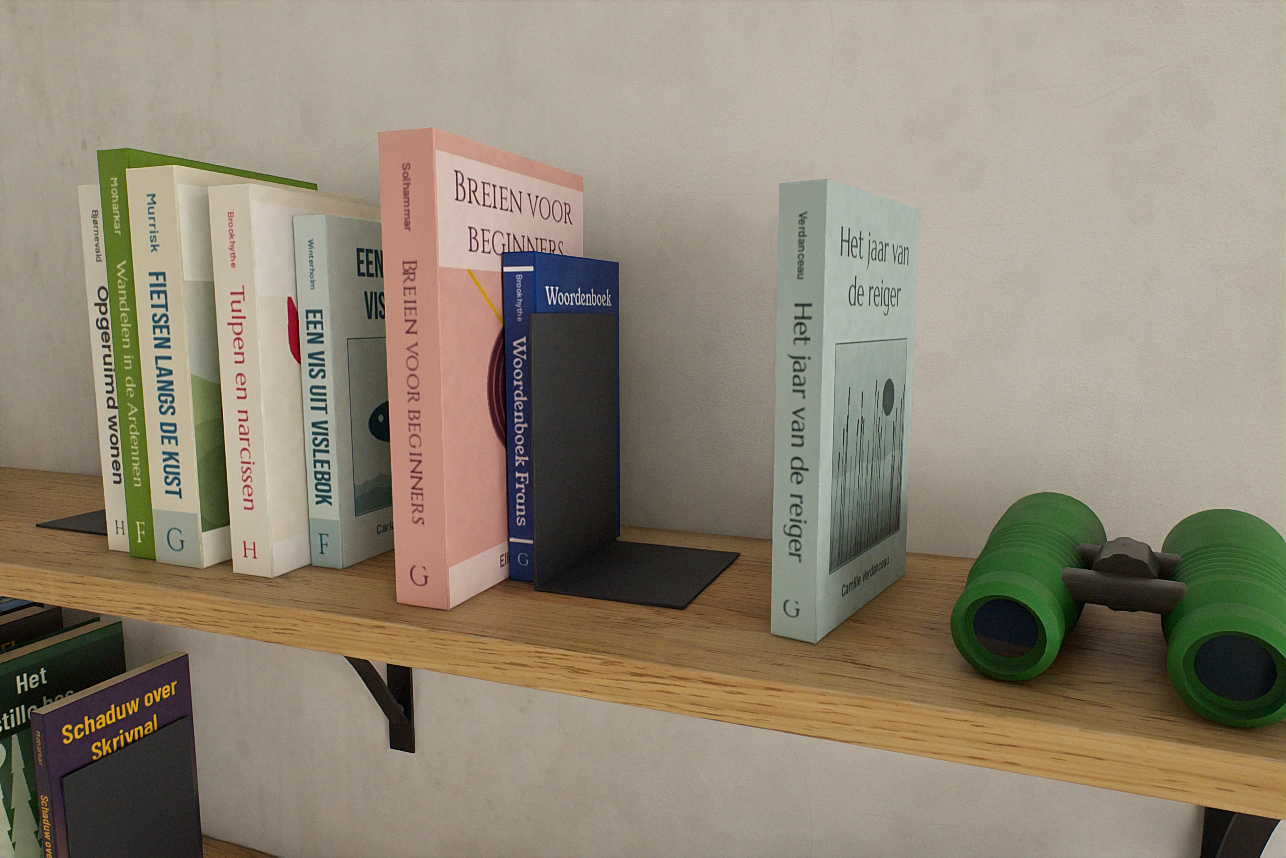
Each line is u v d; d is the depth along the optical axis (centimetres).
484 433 47.3
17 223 83.0
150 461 52.8
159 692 73.2
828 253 38.1
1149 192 48.9
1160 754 31.2
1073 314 51.1
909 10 52.2
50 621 80.2
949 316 53.6
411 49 65.0
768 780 61.8
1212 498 49.6
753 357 58.4
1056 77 49.9
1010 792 55.8
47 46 78.6
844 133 54.5
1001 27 50.6
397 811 74.8
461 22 63.2
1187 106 47.8
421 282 43.0
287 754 78.7
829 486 40.2
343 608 45.3
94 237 53.5
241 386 49.5
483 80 63.1
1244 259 47.7
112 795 69.1
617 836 67.0
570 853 68.8
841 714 35.3
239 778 81.3
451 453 44.4
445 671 42.3
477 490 46.9
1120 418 50.8
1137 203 49.2
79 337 81.8
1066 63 49.6
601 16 59.3
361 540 53.7
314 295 50.4
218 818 83.0
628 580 49.3
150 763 72.2
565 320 49.7
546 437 48.2
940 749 34.0
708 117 57.5
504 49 62.2
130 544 54.8
